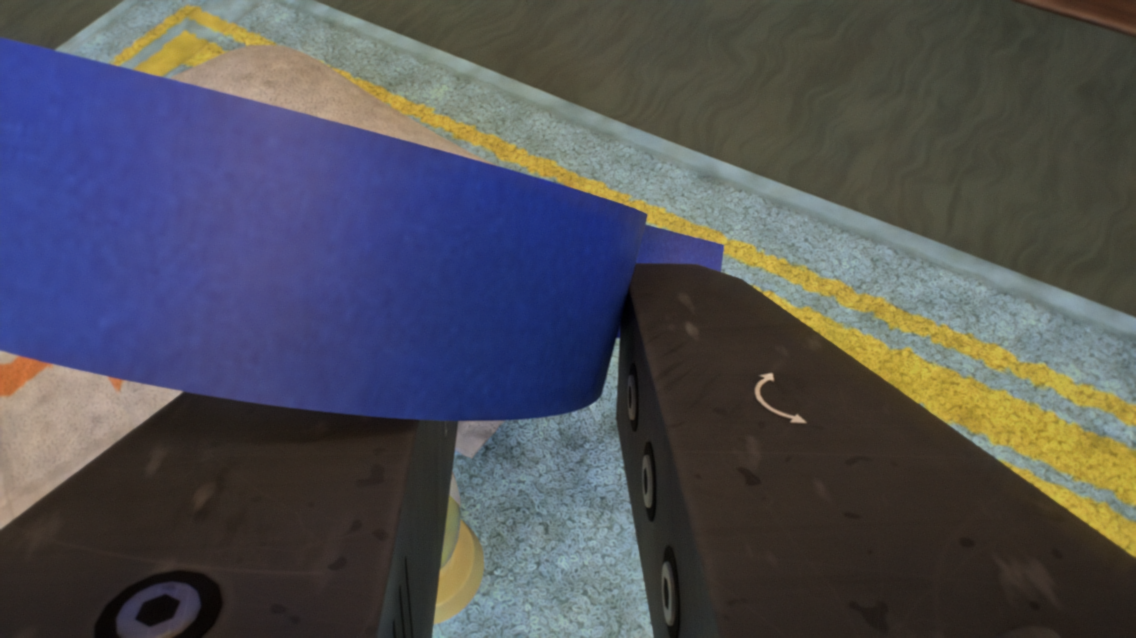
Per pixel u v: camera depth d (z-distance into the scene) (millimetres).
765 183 315
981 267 287
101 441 263
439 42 384
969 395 260
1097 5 366
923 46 359
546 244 82
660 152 328
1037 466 245
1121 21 359
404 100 357
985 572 62
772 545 64
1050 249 294
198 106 65
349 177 69
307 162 67
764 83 352
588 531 245
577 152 332
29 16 421
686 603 69
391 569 63
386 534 65
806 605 59
